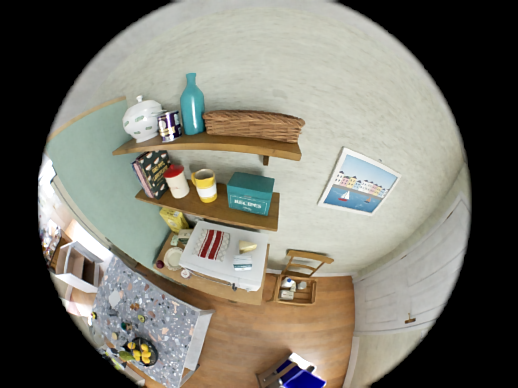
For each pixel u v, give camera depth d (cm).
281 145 29.6
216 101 37.8
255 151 28.9
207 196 53.5
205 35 16.2
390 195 48.3
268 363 70.2
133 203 61.0
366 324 73.3
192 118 30.8
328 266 129.9
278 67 26.1
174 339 47.8
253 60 25.2
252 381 47.1
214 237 73.9
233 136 32.8
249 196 47.4
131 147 32.6
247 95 35.3
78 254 62.6
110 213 42.5
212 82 32.1
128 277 73.4
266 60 24.7
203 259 64.1
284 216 76.9
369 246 88.5
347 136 37.7
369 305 89.1
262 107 38.0
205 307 122.8
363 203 56.7
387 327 40.4
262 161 54.2
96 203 32.2
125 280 69.8
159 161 50.6
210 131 32.5
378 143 34.1
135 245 63.0
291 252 103.5
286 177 57.7
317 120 37.1
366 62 13.6
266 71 27.9
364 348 45.7
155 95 33.9
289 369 47.8
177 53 20.5
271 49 21.2
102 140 28.3
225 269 61.6
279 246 105.4
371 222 66.5
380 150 35.7
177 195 55.9
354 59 15.1
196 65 26.3
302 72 25.8
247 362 71.1
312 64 22.6
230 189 47.5
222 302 131.3
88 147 21.0
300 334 99.8
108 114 25.3
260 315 122.1
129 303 55.5
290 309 127.5
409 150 27.8
